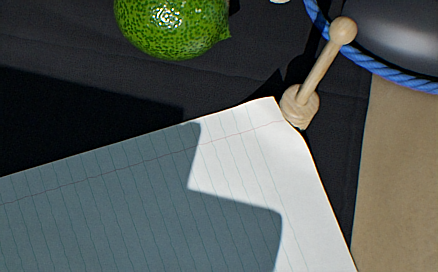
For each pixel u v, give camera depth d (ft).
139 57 1.589
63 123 1.567
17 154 1.556
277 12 1.605
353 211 1.510
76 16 1.617
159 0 1.423
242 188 1.525
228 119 1.557
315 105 1.468
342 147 1.539
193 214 1.517
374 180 1.527
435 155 1.534
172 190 1.529
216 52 1.590
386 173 1.529
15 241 1.516
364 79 1.567
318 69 1.328
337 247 1.494
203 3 1.427
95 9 1.619
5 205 1.532
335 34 1.208
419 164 1.531
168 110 1.567
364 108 1.552
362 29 1.561
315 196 1.517
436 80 1.568
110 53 1.593
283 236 1.502
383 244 1.499
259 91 1.567
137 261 1.501
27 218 1.526
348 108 1.554
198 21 1.433
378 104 1.560
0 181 1.543
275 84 1.567
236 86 1.571
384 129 1.549
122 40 1.601
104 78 1.585
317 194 1.518
